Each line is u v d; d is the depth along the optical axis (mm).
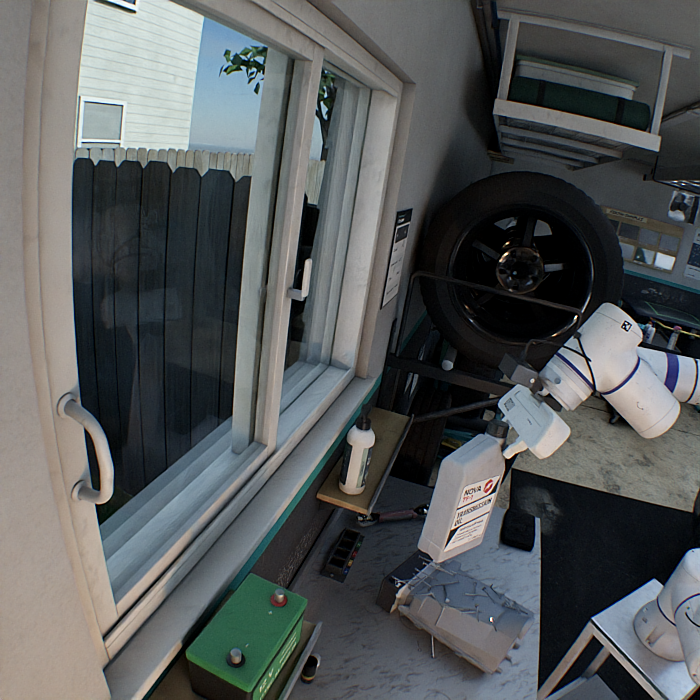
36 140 254
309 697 805
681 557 2407
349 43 669
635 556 2417
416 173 1240
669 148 3349
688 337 5019
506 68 1532
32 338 293
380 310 1228
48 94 258
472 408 1444
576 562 2363
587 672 1464
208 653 473
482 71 2258
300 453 914
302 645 605
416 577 1061
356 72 825
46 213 288
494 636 867
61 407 339
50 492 298
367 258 1129
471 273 1766
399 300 1463
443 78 1290
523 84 1529
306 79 608
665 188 4662
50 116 266
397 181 1087
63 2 241
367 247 1121
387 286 1215
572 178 5002
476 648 877
